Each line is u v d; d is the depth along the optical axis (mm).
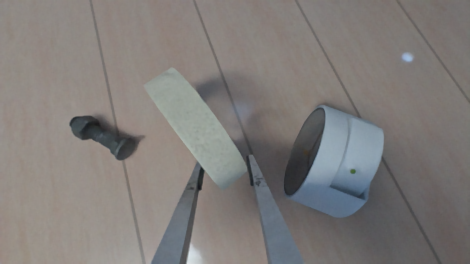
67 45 269
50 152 231
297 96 252
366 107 249
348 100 252
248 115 245
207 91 253
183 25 280
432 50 273
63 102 247
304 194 155
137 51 268
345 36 278
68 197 218
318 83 258
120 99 249
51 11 284
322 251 206
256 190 126
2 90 251
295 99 251
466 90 257
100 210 214
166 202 217
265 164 229
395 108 249
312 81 258
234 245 207
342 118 157
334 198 149
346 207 150
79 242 206
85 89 252
